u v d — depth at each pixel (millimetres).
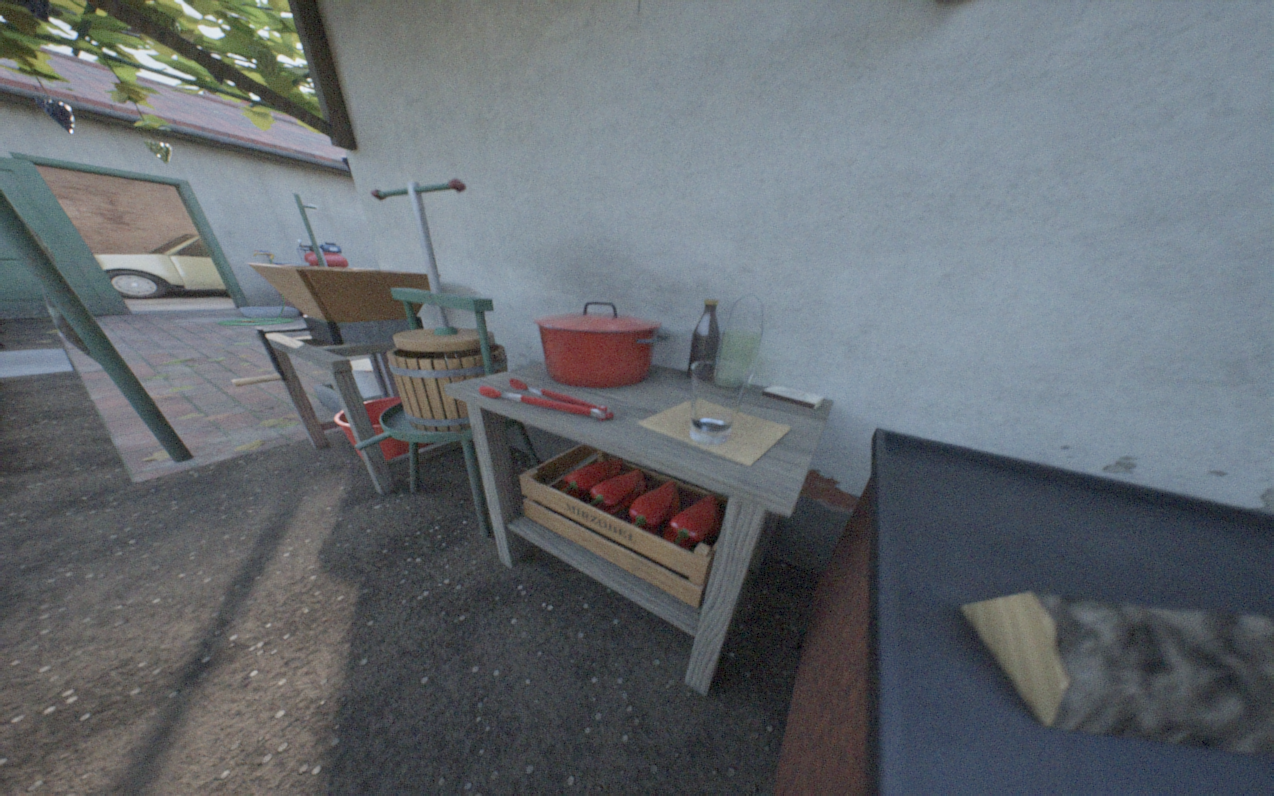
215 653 688
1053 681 194
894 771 157
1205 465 526
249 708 608
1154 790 170
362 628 752
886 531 314
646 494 818
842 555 558
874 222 615
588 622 796
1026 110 485
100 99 3444
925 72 518
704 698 664
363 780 532
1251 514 382
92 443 1385
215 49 1842
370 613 785
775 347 789
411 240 1349
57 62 4000
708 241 775
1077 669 193
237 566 882
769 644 772
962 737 186
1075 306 531
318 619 765
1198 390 502
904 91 537
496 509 828
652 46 686
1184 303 479
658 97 715
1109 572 308
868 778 166
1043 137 486
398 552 955
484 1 827
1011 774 173
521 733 598
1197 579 306
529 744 585
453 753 568
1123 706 188
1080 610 206
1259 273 441
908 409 700
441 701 635
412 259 1396
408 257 1405
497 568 924
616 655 730
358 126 1248
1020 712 199
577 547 794
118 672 648
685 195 762
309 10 1105
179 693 623
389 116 1145
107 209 5739
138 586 814
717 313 828
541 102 851
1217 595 290
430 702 632
